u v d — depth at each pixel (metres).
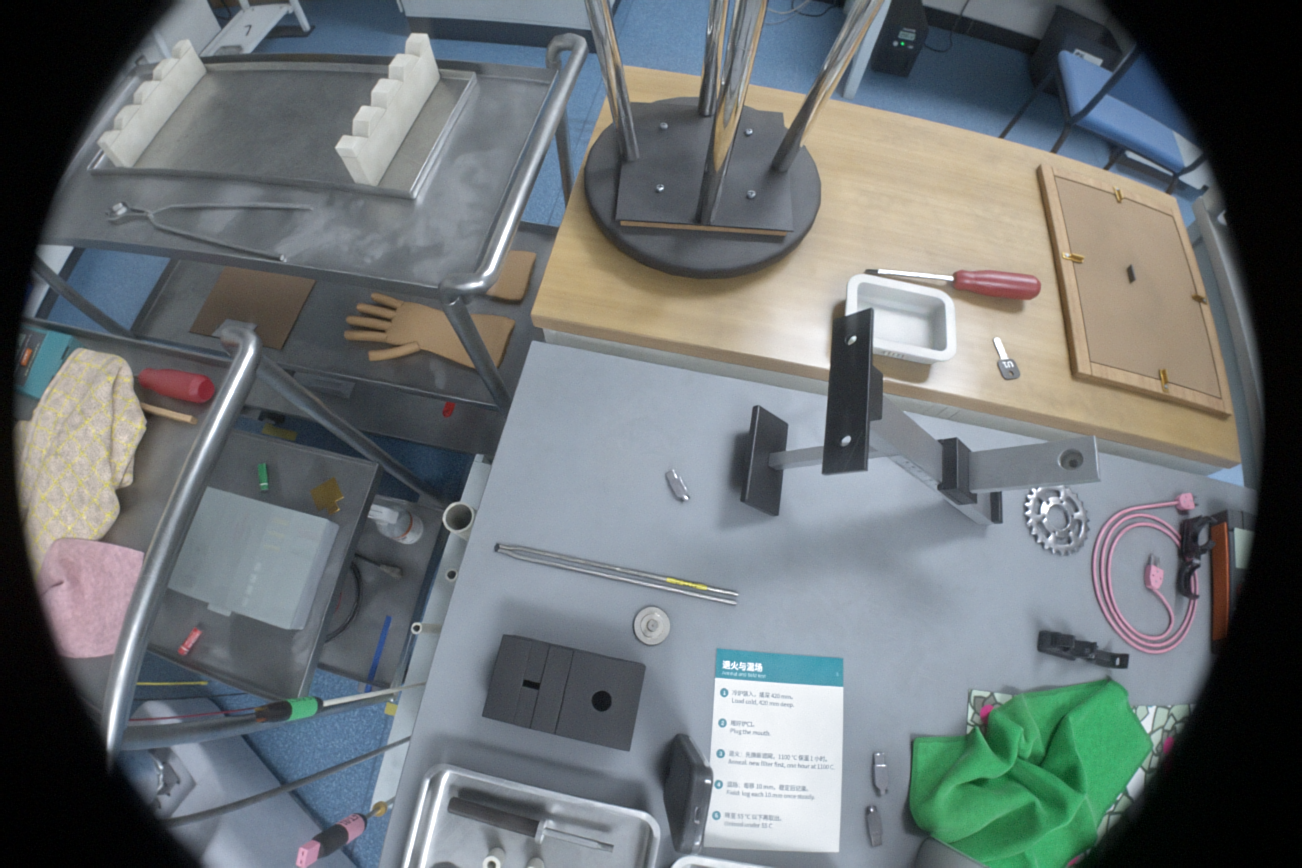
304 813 1.055
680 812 0.294
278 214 0.661
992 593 0.450
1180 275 0.618
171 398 0.540
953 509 0.479
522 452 0.493
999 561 0.461
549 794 0.370
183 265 1.043
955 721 0.411
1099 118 1.329
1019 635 0.437
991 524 0.473
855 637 0.437
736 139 0.615
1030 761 0.394
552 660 0.393
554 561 0.457
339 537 0.833
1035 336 0.585
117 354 0.560
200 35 1.974
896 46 1.902
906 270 0.614
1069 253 0.619
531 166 0.601
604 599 0.446
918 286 0.570
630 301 0.591
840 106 0.720
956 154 0.692
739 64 0.360
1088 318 0.585
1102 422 0.546
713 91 0.603
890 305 0.590
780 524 0.472
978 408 0.568
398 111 0.676
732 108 0.403
